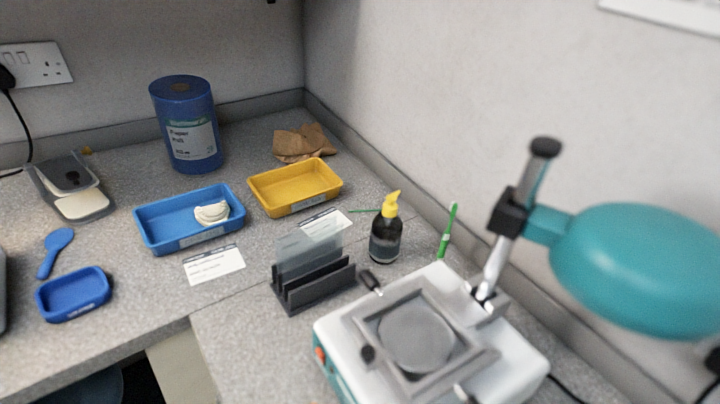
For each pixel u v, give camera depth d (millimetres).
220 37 1148
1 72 949
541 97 678
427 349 618
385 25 933
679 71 534
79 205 975
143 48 1073
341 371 626
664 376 675
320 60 1220
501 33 703
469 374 589
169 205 967
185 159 1064
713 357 579
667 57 539
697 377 638
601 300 480
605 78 597
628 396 720
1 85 961
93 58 1036
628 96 582
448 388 573
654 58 549
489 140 787
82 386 955
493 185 813
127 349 765
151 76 1116
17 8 933
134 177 1077
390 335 631
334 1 1070
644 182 599
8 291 825
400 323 646
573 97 638
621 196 628
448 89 833
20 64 976
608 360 725
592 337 733
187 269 868
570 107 646
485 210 851
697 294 450
